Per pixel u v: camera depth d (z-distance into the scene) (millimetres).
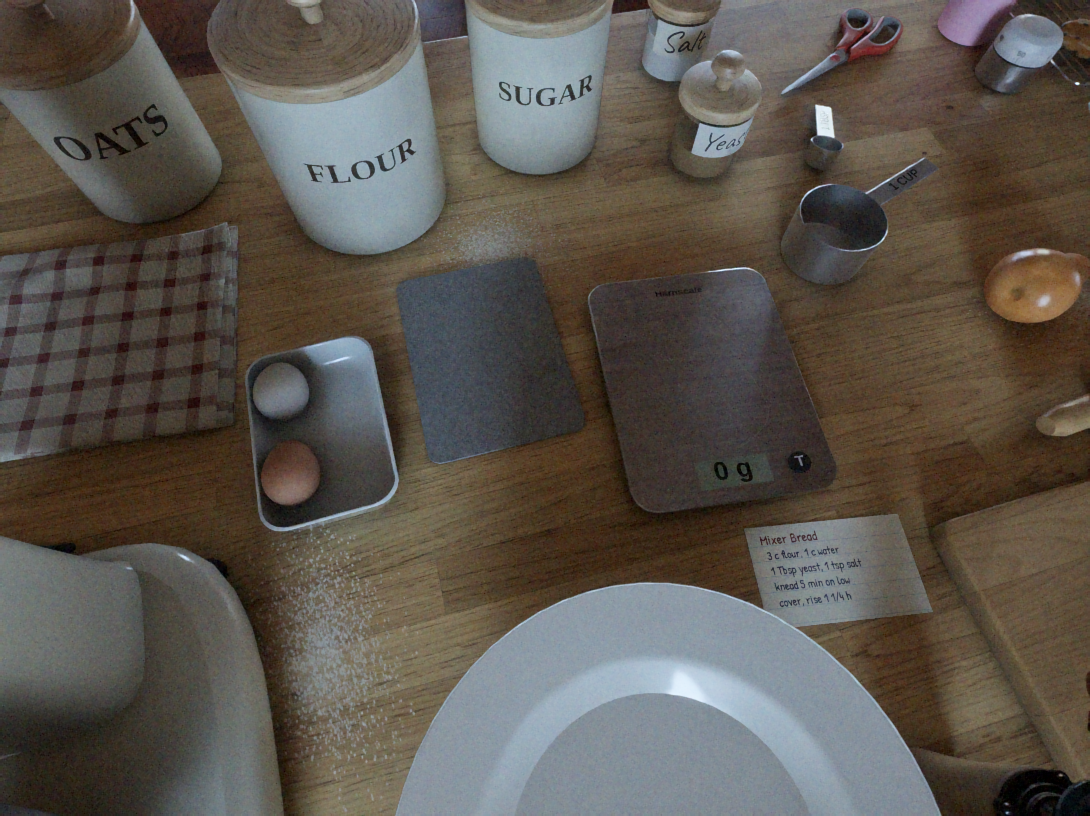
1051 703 408
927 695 429
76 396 512
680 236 605
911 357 549
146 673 394
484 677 311
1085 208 631
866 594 458
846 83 709
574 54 522
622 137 664
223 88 687
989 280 553
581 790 304
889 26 753
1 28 474
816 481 478
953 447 512
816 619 449
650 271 586
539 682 312
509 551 468
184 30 2153
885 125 680
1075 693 411
